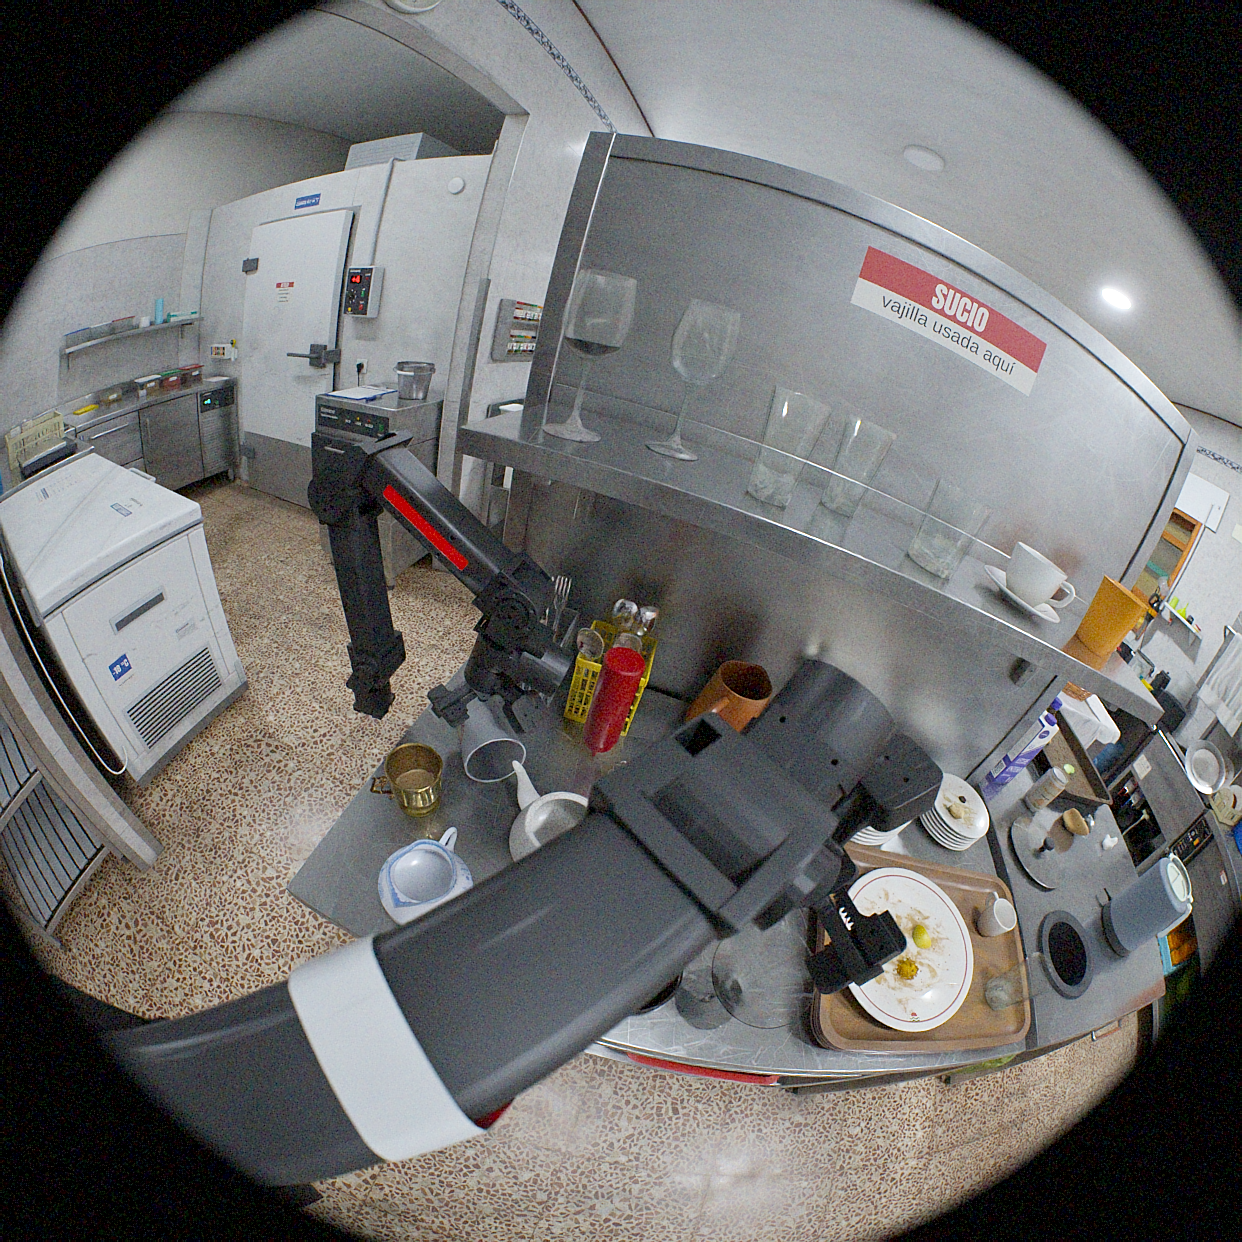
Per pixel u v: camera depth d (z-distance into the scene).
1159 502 0.426
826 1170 0.551
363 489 0.446
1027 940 0.496
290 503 2.755
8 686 0.352
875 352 0.501
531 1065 0.067
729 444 0.614
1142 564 0.481
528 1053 0.069
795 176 0.398
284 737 1.399
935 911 0.519
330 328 2.039
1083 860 0.658
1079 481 0.478
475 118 2.210
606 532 0.740
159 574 0.939
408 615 2.156
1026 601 0.445
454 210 1.657
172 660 1.054
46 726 0.469
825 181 0.391
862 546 0.433
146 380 1.815
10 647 0.360
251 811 1.127
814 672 0.209
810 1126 0.696
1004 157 0.991
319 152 2.183
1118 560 0.503
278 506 2.684
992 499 0.545
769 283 0.493
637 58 1.290
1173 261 0.616
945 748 0.785
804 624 0.734
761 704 0.657
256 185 1.888
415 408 1.848
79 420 1.336
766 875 0.110
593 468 0.428
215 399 2.296
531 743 0.698
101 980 0.400
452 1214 0.360
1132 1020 0.633
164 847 0.876
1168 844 1.123
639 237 0.497
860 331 0.493
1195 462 1.715
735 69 1.234
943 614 0.407
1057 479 0.492
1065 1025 0.325
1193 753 1.200
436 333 2.029
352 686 0.599
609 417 0.633
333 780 1.343
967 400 0.491
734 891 0.106
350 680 0.592
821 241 0.443
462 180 1.554
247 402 2.407
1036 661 0.397
